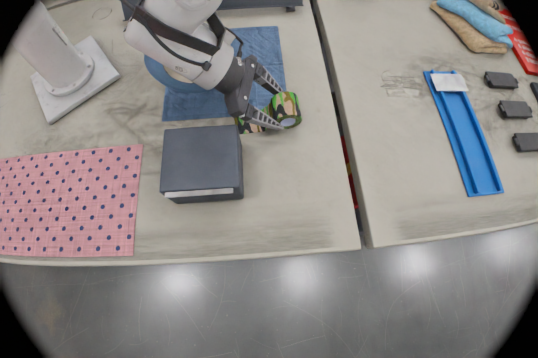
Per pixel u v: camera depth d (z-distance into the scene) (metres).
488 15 0.551
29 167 0.457
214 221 0.425
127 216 0.425
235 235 0.417
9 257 0.395
